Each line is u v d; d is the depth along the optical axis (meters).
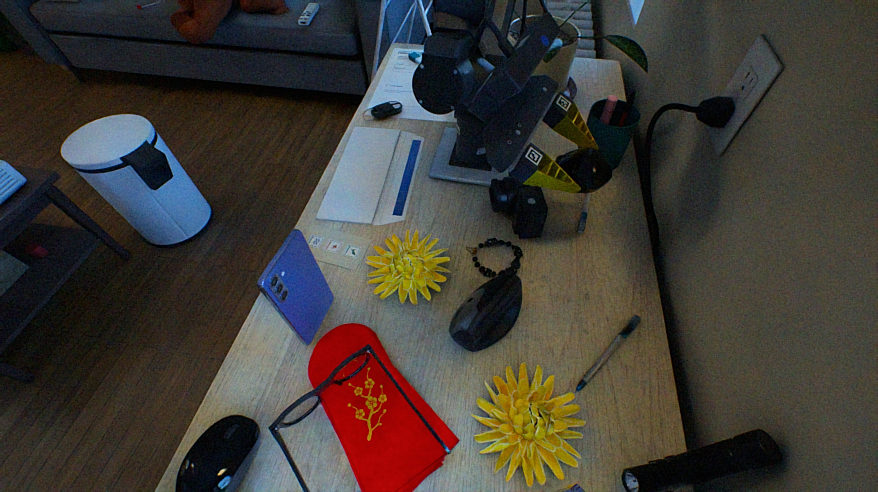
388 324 0.520
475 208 0.644
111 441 1.105
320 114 2.032
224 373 0.482
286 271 0.411
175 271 1.449
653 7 0.796
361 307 0.535
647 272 0.566
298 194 1.685
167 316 1.339
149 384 1.200
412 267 0.536
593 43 1.173
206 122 1.997
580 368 0.483
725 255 0.440
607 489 0.406
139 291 1.399
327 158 1.824
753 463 0.325
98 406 1.162
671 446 0.430
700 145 0.529
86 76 2.269
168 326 1.316
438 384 0.472
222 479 0.386
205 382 1.203
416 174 0.693
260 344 0.504
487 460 0.423
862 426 0.262
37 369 1.231
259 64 1.879
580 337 0.507
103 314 1.345
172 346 1.274
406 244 0.571
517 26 0.782
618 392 0.465
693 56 0.587
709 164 0.500
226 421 0.431
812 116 0.342
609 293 0.546
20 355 1.258
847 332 0.282
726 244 0.441
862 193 0.285
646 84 0.775
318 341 0.495
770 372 0.350
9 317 1.176
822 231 0.315
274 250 1.505
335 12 1.758
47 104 2.101
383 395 0.452
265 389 0.470
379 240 0.605
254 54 1.841
